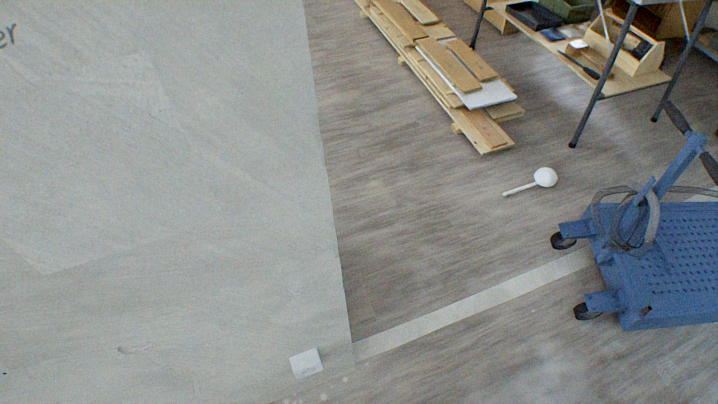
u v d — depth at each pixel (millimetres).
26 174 376
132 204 466
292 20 379
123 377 783
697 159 2062
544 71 2571
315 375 1240
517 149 2081
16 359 596
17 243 432
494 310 1505
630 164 2023
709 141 2166
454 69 2235
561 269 1619
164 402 963
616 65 2049
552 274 1604
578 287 1566
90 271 520
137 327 665
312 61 2610
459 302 1525
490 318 1484
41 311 537
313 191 580
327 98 2349
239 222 568
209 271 627
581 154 2064
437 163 2008
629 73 1991
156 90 375
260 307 777
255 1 351
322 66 2571
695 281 1383
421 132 2160
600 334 1439
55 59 312
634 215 1243
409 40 2527
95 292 555
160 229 516
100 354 684
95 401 821
